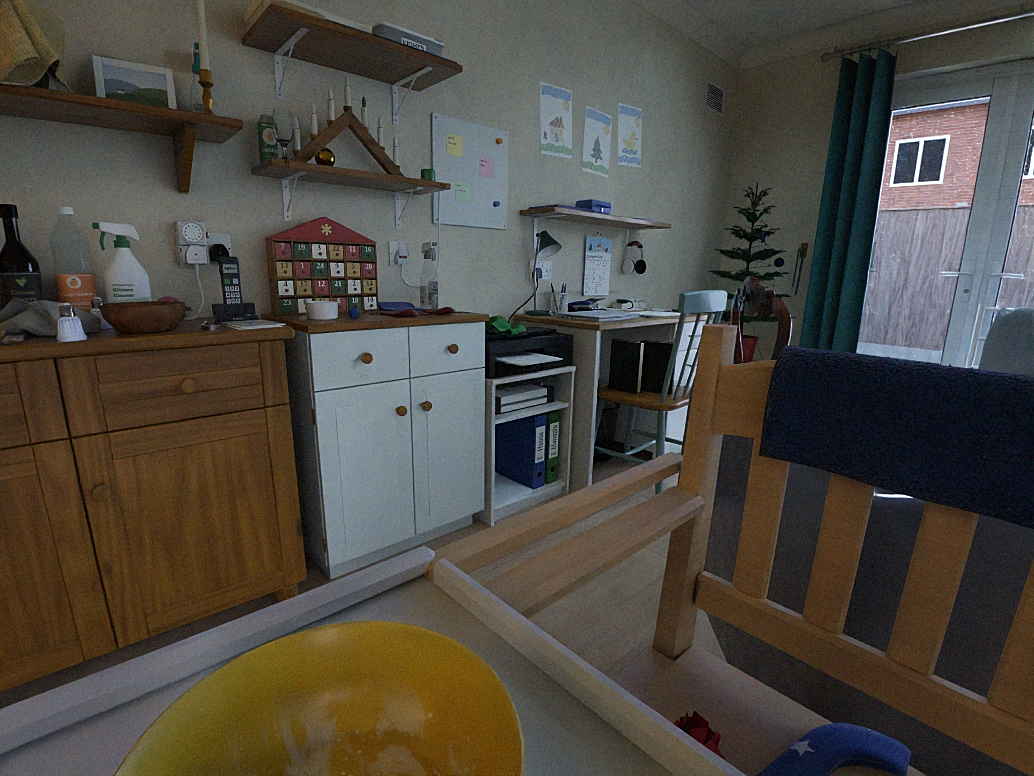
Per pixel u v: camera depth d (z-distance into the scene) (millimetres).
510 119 2094
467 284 2110
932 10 2465
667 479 2364
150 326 1083
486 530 364
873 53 2704
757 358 3466
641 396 2071
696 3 2614
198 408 1150
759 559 461
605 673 1203
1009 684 333
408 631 211
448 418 1677
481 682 191
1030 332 2110
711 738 390
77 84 1183
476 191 2036
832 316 2956
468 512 1823
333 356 1370
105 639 1101
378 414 1497
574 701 233
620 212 2699
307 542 1602
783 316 1504
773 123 3153
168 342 1068
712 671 494
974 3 2345
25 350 909
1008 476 305
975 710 344
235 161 1454
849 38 2769
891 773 384
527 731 216
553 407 2024
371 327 1417
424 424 1618
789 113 3075
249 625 254
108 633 1103
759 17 2728
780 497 440
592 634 1337
